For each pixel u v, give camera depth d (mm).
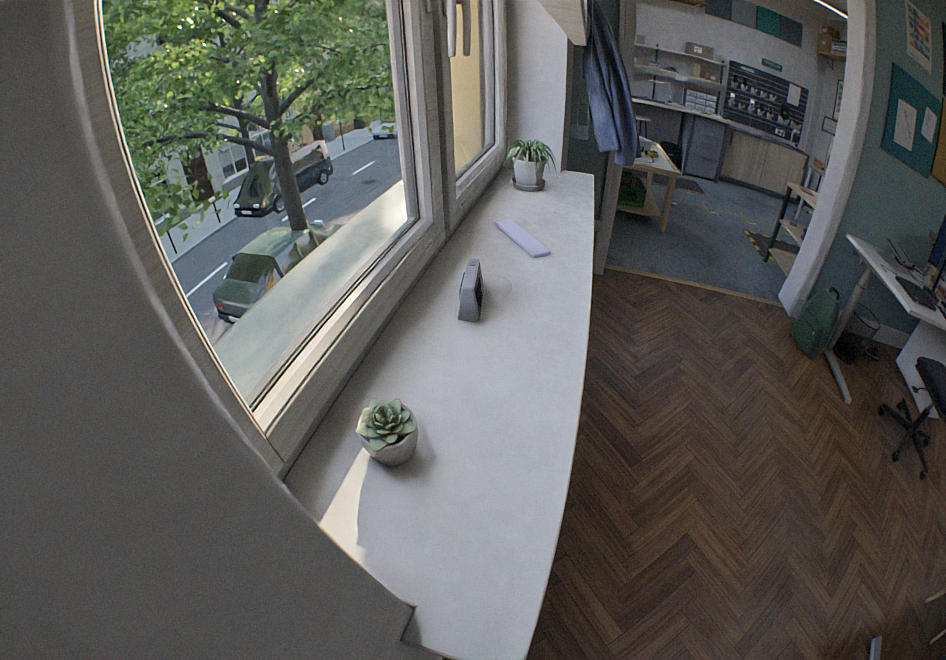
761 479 1124
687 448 1313
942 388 648
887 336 1523
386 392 594
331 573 154
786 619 646
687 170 4055
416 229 766
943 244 755
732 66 3281
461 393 587
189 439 75
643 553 1016
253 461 99
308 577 134
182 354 72
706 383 1561
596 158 1880
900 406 1105
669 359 1705
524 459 490
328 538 149
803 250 1742
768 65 3000
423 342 681
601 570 997
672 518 1095
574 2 262
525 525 416
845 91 1011
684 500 1140
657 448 1335
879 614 394
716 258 2464
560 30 1045
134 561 55
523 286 802
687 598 851
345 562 168
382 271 650
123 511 54
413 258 734
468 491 458
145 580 56
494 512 433
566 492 447
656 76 3882
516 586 356
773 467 1150
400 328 713
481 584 361
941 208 790
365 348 659
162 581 62
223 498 86
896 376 1308
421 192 763
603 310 2027
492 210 1118
